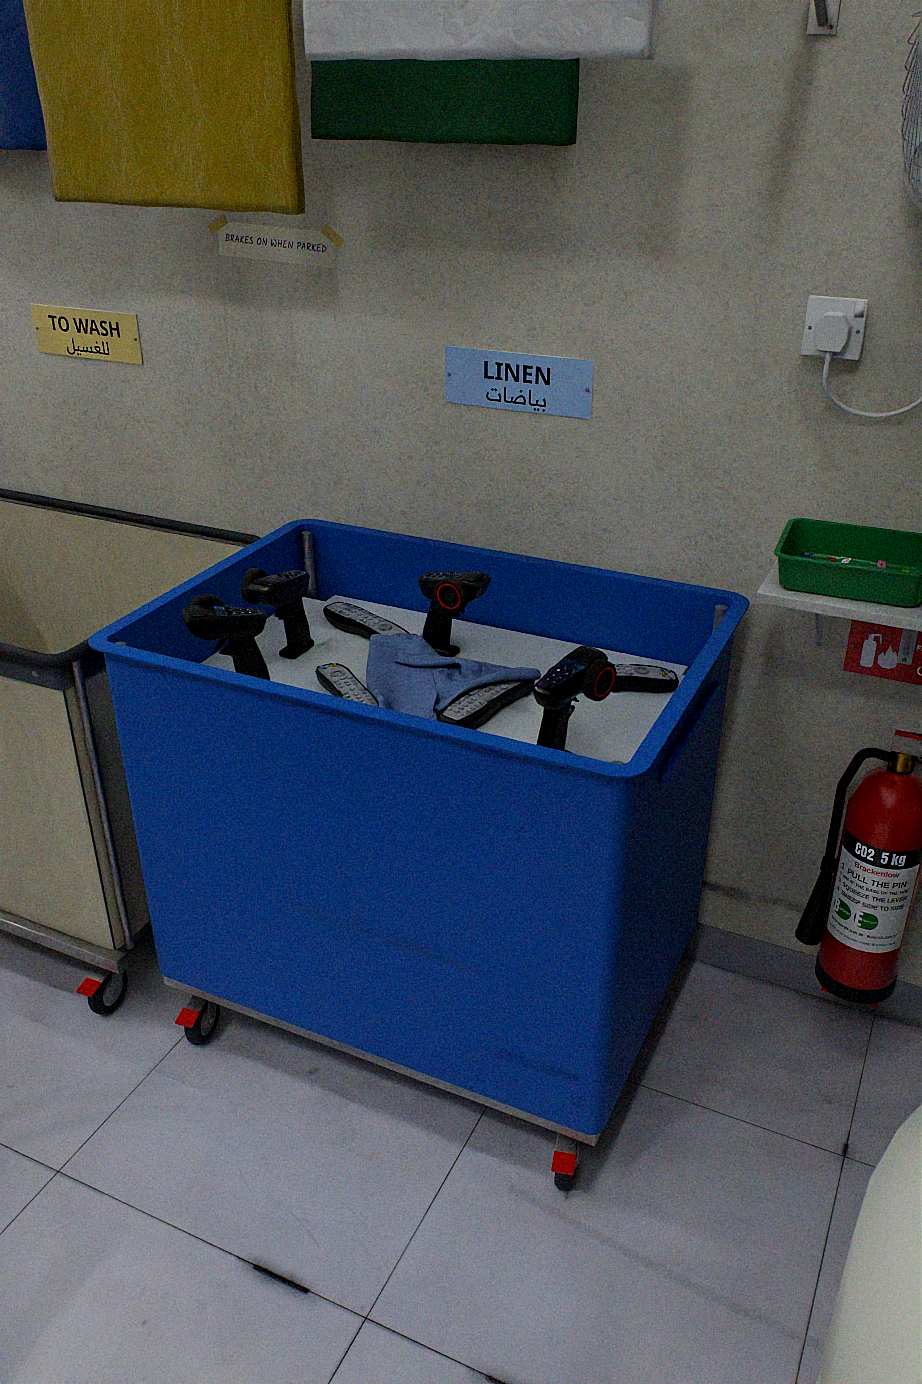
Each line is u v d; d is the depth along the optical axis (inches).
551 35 54.69
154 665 68.35
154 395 91.56
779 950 88.97
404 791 64.01
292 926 73.56
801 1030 86.18
